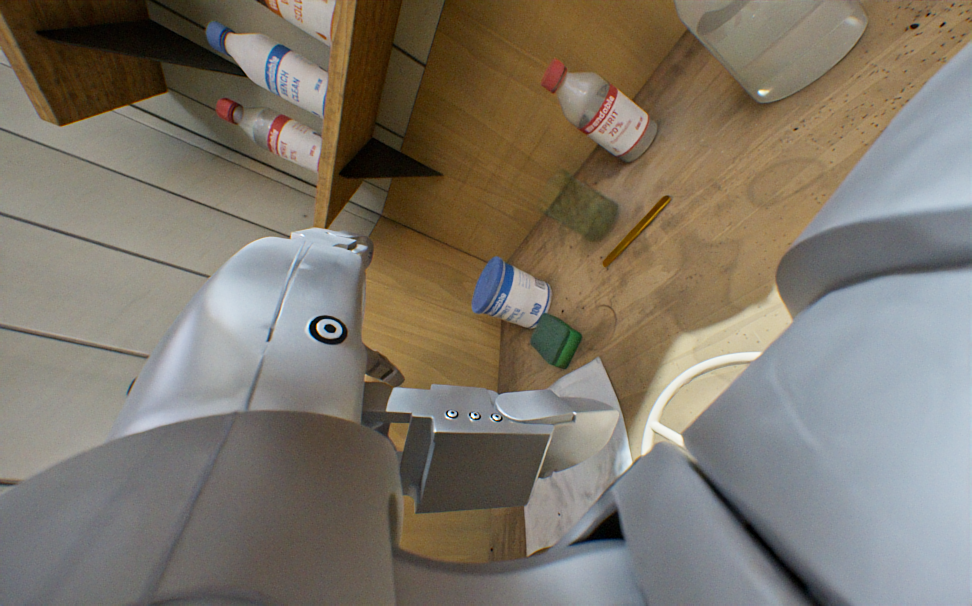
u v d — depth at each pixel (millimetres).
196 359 52
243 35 423
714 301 276
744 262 265
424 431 78
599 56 517
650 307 340
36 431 314
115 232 452
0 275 365
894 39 227
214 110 594
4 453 297
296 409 52
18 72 384
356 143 532
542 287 550
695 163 360
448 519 456
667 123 437
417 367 575
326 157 458
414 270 716
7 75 503
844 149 230
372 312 594
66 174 463
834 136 239
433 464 75
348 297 80
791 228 242
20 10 354
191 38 510
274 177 663
